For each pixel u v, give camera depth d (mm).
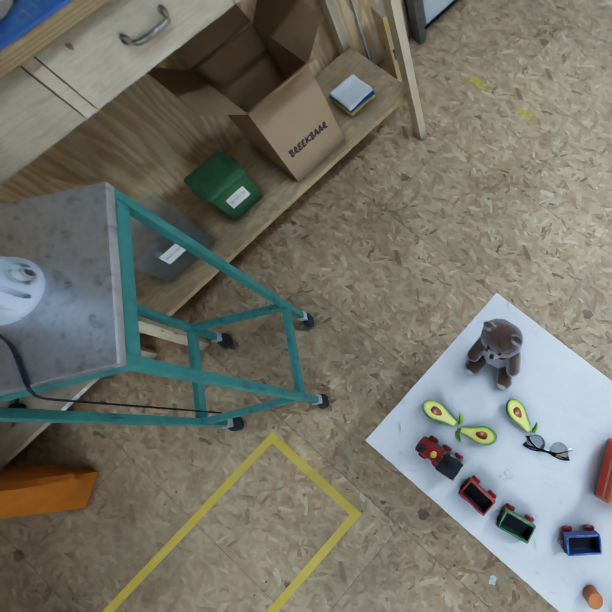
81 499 1271
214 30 1084
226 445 1337
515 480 781
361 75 1443
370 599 1236
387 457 789
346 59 1459
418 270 1488
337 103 1400
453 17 1766
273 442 1340
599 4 1792
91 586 1236
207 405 1367
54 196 645
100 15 681
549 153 1611
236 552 1262
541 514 767
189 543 1267
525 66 1709
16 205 641
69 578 1240
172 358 1403
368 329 1434
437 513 1295
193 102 981
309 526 1282
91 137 1098
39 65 664
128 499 1295
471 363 788
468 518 764
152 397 1371
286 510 1292
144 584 1239
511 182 1578
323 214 1538
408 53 1268
